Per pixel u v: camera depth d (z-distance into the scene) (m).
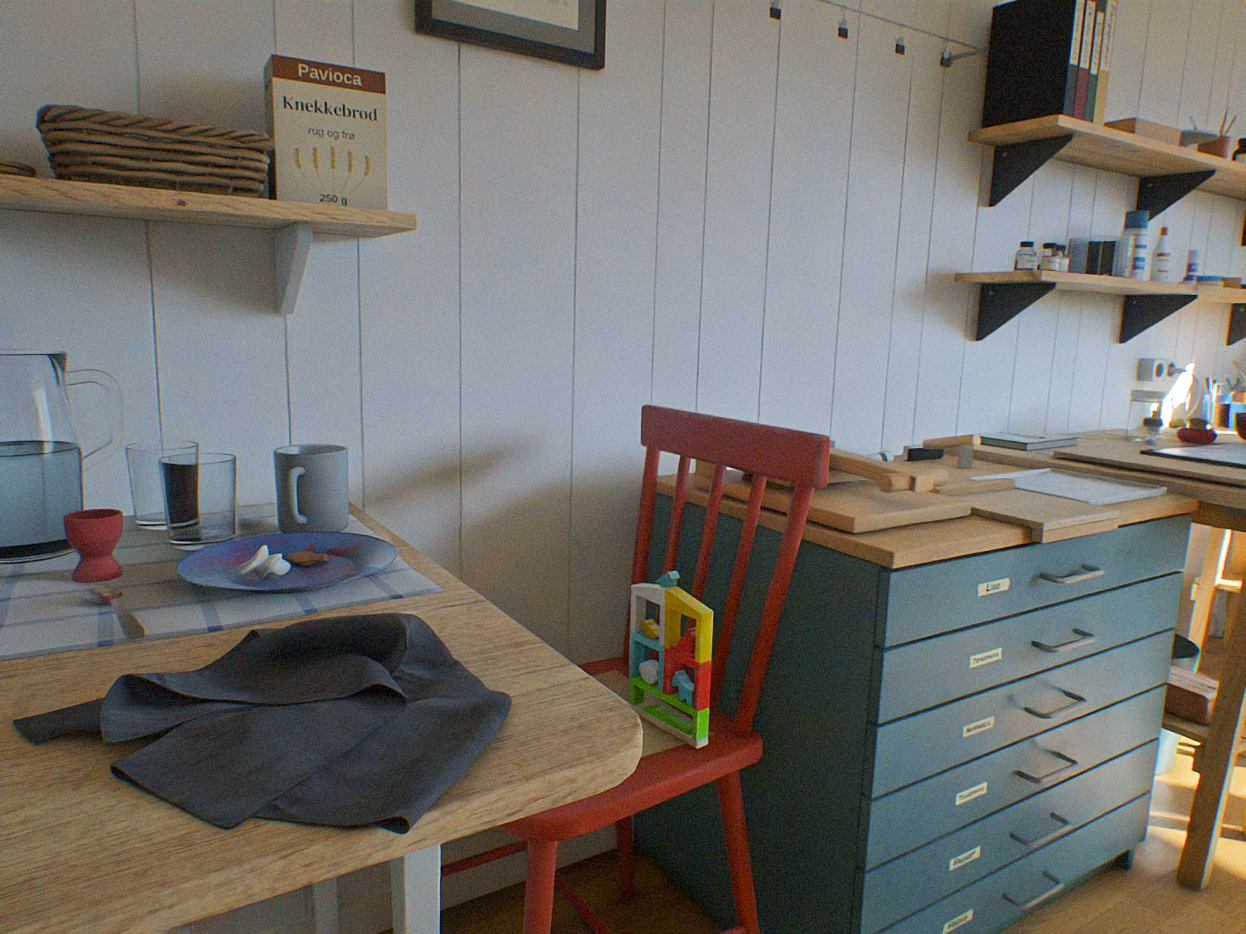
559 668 0.642
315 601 0.767
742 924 1.184
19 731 0.523
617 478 1.519
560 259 1.391
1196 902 1.537
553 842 0.974
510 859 1.515
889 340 1.842
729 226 1.563
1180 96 2.302
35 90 0.995
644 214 1.463
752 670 1.136
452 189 1.277
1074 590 1.328
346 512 1.010
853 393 1.806
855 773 1.154
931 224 1.854
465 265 1.307
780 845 1.293
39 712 0.547
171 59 1.062
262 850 0.418
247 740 0.491
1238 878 1.609
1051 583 1.289
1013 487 1.462
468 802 0.467
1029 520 1.229
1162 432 2.304
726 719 1.197
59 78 1.006
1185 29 2.263
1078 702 1.324
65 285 1.040
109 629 0.686
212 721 0.512
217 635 0.683
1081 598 1.348
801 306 1.689
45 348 1.040
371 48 1.185
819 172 1.659
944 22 1.777
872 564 1.105
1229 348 2.679
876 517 1.169
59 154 0.901
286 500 0.972
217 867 0.404
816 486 1.079
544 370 1.407
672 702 1.141
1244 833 1.743
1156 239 2.350
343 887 1.361
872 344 1.814
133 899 0.382
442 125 1.254
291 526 0.976
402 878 0.824
